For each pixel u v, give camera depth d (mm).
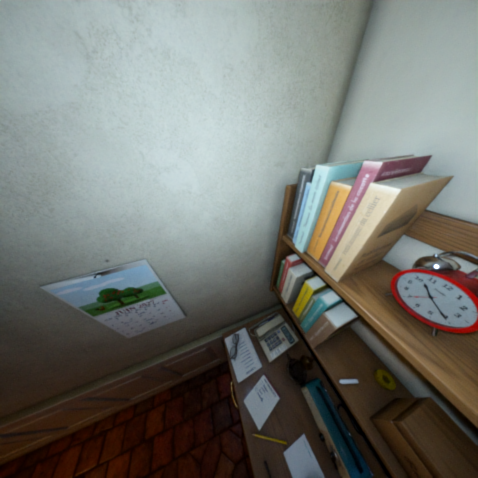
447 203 228
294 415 550
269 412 557
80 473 878
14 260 277
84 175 245
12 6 141
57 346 463
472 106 185
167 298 513
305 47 250
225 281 591
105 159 243
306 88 290
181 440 979
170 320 602
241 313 847
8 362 426
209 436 988
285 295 556
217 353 1096
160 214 335
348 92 322
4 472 883
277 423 536
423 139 235
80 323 440
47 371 522
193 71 220
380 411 317
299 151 369
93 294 389
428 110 222
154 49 194
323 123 348
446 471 204
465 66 182
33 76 170
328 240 302
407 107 243
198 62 216
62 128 204
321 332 377
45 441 930
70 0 151
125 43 182
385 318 231
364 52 276
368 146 313
